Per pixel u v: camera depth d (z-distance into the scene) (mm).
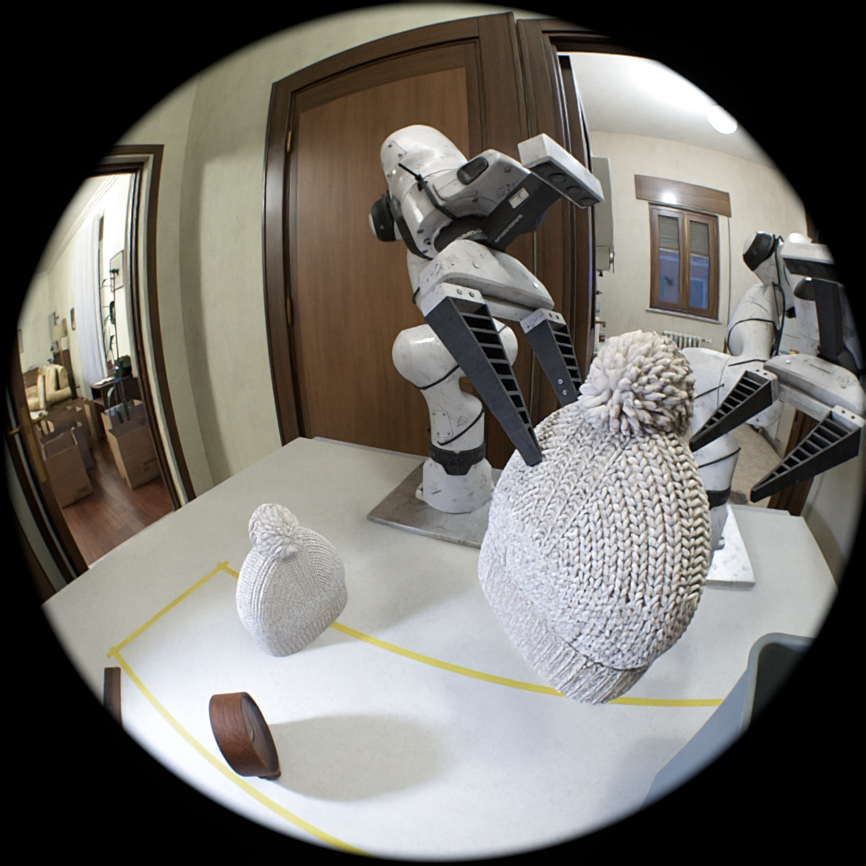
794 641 168
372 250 1193
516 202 269
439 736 372
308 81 981
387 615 581
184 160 1387
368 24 798
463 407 761
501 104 823
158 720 309
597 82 1995
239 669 444
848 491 584
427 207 300
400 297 1217
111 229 2760
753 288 573
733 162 2532
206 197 1406
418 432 1373
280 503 891
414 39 784
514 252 1006
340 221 1197
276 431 1691
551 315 334
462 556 721
